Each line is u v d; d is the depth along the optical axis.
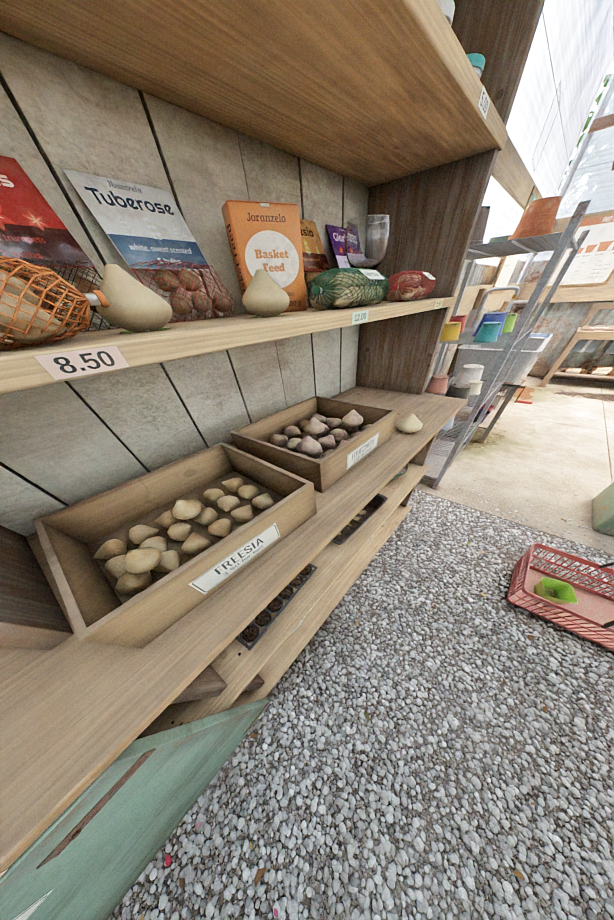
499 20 0.394
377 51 0.267
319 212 0.545
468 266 1.285
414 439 0.623
